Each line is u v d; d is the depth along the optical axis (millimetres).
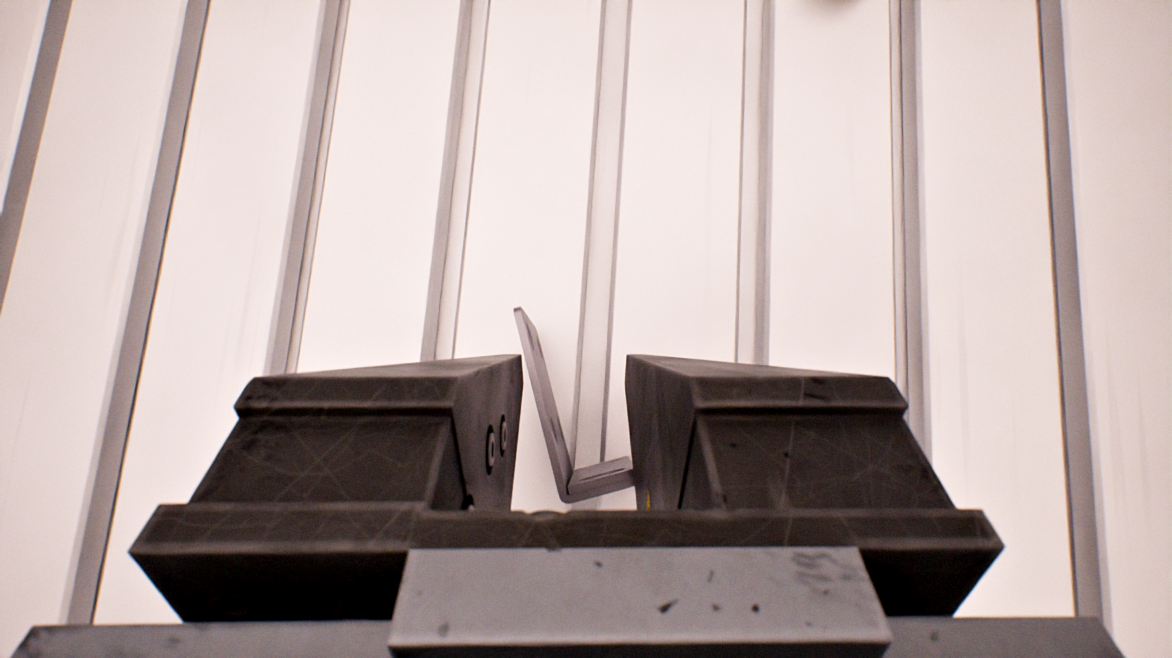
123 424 198
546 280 195
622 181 200
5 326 196
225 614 59
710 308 192
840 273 193
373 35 210
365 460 65
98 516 191
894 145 212
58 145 206
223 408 190
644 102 204
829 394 72
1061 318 199
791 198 198
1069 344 195
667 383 91
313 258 198
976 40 205
